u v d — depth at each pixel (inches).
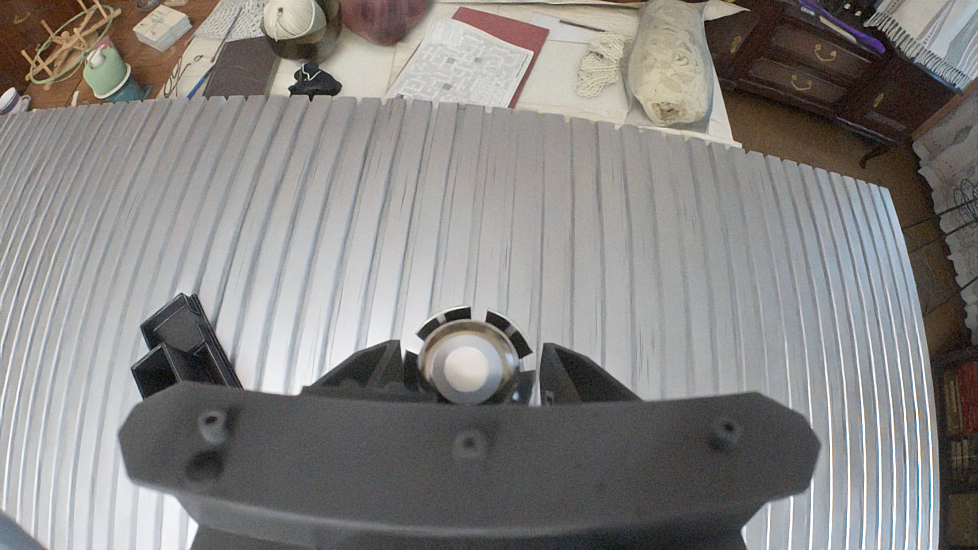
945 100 42.88
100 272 14.44
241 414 2.23
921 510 13.12
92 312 13.48
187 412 2.16
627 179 18.06
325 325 14.60
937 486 13.59
